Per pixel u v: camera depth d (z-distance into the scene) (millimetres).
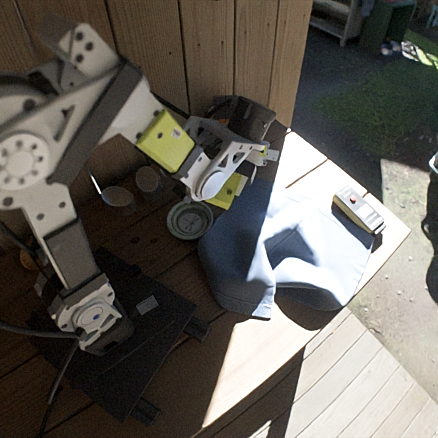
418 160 1914
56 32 150
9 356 440
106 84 175
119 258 524
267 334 481
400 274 1421
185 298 483
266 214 614
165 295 485
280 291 522
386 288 1381
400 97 2391
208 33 549
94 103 177
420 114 2252
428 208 1667
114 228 603
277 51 710
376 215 587
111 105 183
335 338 1251
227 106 461
